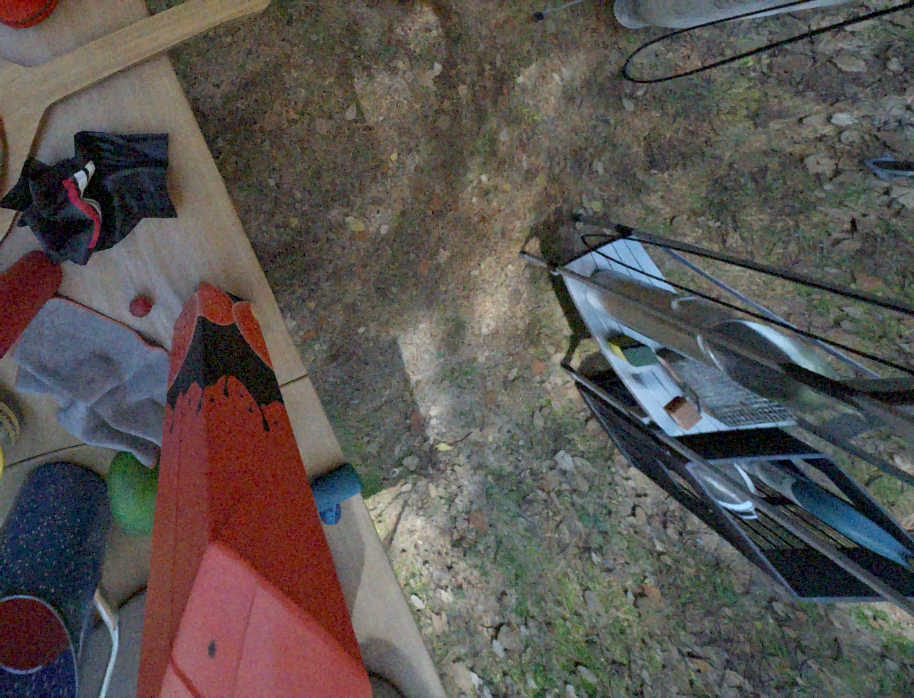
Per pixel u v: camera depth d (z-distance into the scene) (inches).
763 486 42.82
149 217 12.60
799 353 32.03
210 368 7.52
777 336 32.37
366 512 12.22
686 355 34.15
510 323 45.65
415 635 12.09
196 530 3.87
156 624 3.86
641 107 47.40
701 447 39.50
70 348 12.08
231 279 12.68
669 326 34.09
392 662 12.05
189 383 7.59
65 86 12.34
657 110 47.42
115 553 12.05
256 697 3.43
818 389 27.51
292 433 6.01
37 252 12.34
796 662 44.48
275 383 7.84
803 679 44.47
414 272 45.92
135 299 11.84
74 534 10.10
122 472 10.43
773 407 38.28
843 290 31.91
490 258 46.10
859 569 33.29
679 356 38.70
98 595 9.89
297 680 3.48
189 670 3.47
